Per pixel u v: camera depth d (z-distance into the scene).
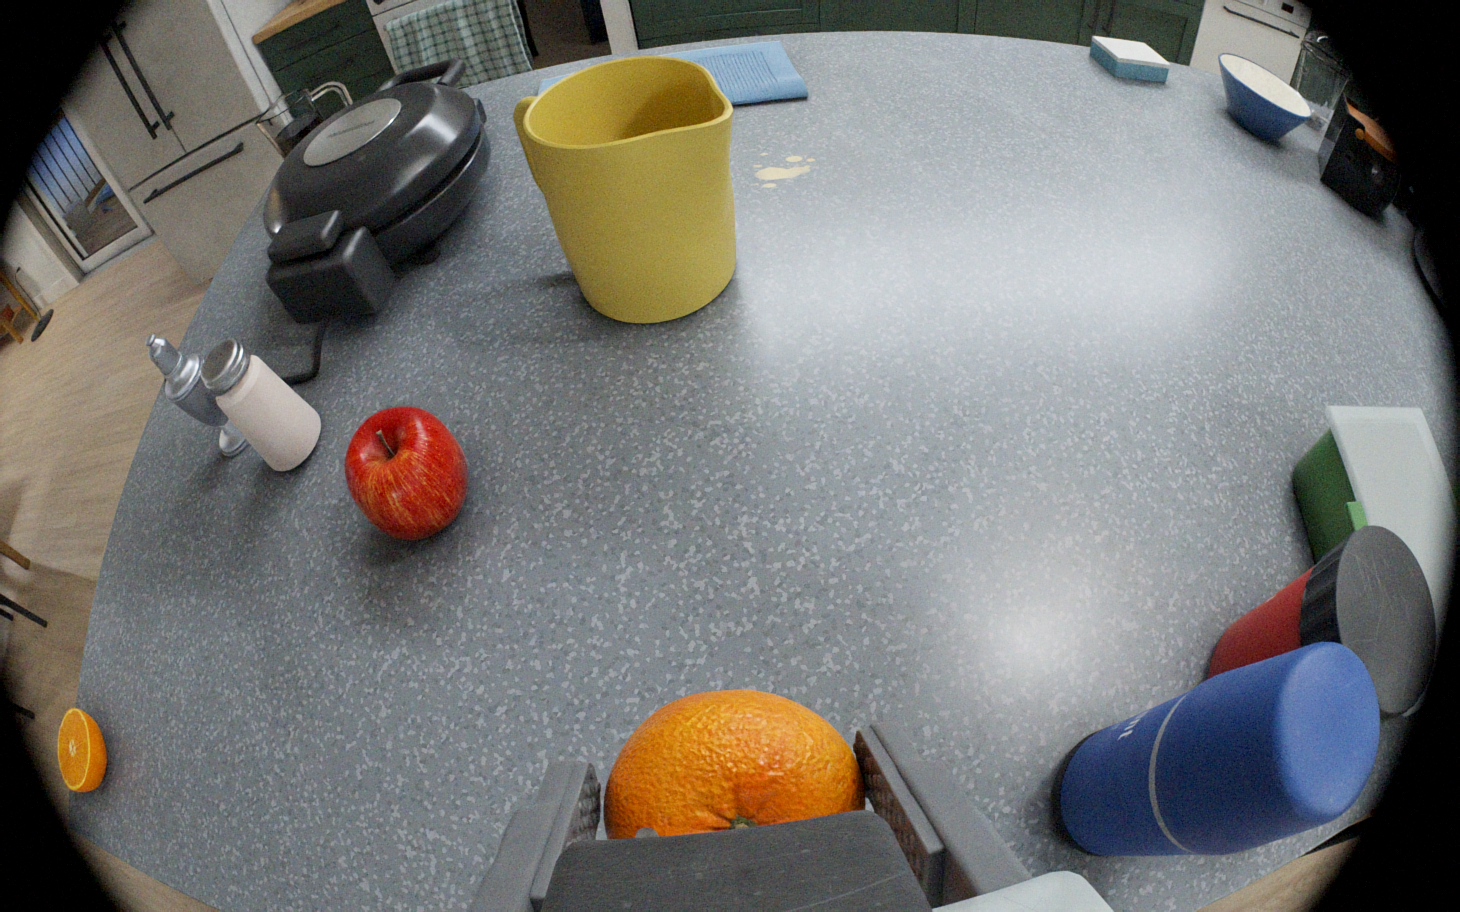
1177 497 0.348
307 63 1.579
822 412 0.408
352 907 0.275
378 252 0.469
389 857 0.292
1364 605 0.177
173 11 1.129
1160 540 0.336
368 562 0.389
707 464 0.398
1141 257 0.453
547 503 0.397
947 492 0.371
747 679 0.331
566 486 0.401
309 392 0.474
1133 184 0.502
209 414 0.416
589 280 0.432
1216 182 0.503
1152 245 0.459
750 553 0.367
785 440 0.401
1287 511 0.328
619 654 0.345
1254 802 0.124
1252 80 0.556
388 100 0.489
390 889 0.282
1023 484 0.367
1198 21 1.439
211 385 0.351
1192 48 1.543
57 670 1.338
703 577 0.363
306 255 0.440
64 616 1.447
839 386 0.416
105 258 2.697
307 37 1.496
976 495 0.368
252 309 0.551
